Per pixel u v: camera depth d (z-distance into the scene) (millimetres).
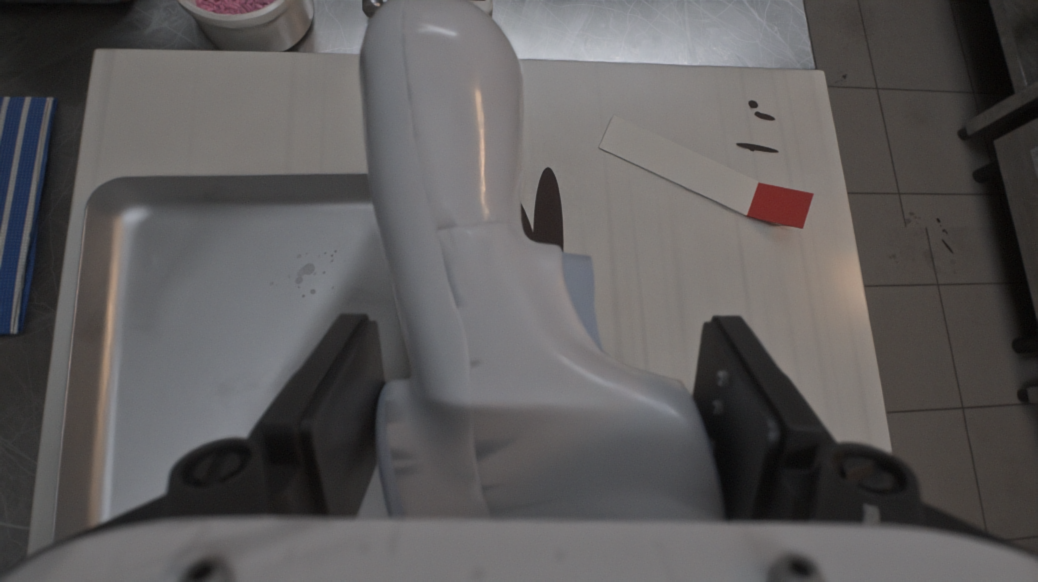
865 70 1464
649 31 397
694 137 348
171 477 75
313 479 87
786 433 81
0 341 302
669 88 353
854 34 1486
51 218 320
